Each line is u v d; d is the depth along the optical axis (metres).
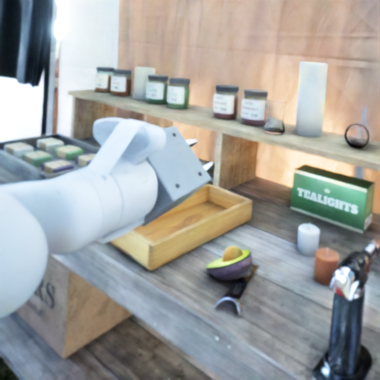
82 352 1.128
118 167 0.388
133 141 0.401
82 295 1.131
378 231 0.920
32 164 1.155
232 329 0.563
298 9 1.271
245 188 1.138
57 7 2.205
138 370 1.081
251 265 0.730
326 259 0.687
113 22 1.928
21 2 1.775
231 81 1.442
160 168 0.439
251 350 0.529
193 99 1.557
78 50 2.111
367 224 0.925
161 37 1.657
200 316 0.586
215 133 1.478
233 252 0.677
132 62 1.771
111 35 1.937
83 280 1.129
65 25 2.192
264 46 1.354
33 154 1.188
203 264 0.725
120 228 0.391
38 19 1.585
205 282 0.670
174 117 1.170
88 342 1.162
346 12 1.186
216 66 1.488
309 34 1.263
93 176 0.360
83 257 0.841
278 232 0.878
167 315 0.685
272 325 0.577
